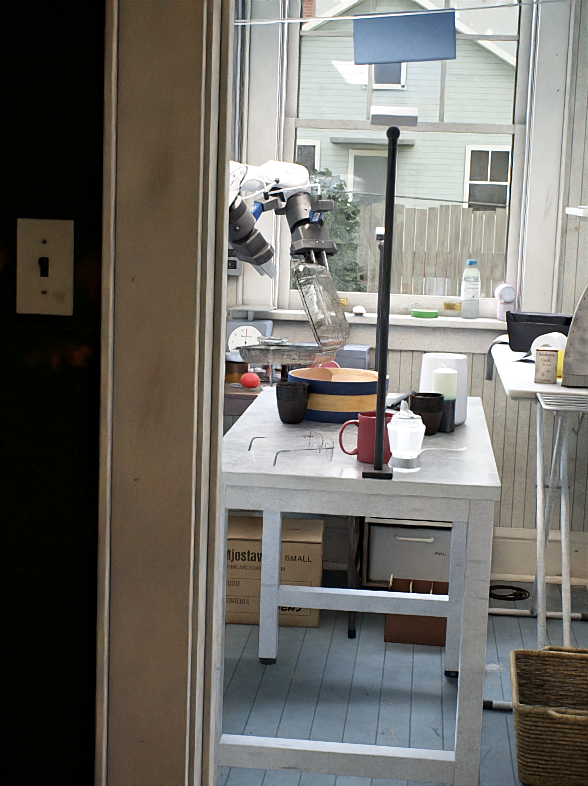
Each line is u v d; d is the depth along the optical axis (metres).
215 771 2.770
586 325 3.217
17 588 1.689
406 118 2.557
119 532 1.644
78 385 1.642
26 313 1.632
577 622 4.341
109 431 1.618
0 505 1.675
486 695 3.683
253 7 4.598
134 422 1.622
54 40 1.585
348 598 3.805
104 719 1.672
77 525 1.668
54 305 1.626
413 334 4.706
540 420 4.036
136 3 1.550
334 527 4.834
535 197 4.593
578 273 4.633
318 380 3.239
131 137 1.573
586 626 4.304
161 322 1.601
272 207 3.095
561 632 4.236
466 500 2.633
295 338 4.751
